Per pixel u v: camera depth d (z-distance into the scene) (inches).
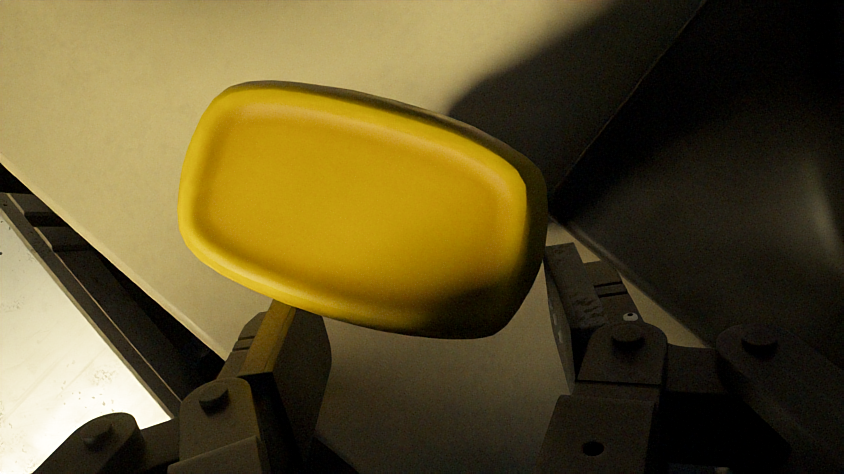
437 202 4.61
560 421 3.19
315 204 4.68
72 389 12.31
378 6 10.31
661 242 9.37
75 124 10.72
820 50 9.14
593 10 10.06
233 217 4.72
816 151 9.18
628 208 9.40
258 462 3.29
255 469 3.24
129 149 10.66
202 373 44.89
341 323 10.46
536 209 4.62
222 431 3.90
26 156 10.80
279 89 4.66
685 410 3.85
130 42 10.62
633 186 9.39
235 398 4.20
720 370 3.80
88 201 10.74
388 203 4.64
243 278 4.72
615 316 4.68
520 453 10.30
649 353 3.88
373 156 4.65
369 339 10.44
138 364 12.51
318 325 5.84
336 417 10.50
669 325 10.09
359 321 4.70
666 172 9.35
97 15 10.65
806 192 9.20
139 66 10.62
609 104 10.08
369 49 10.33
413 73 10.29
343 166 4.66
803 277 9.23
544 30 10.13
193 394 4.33
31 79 10.77
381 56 10.32
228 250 4.71
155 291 10.70
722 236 9.31
